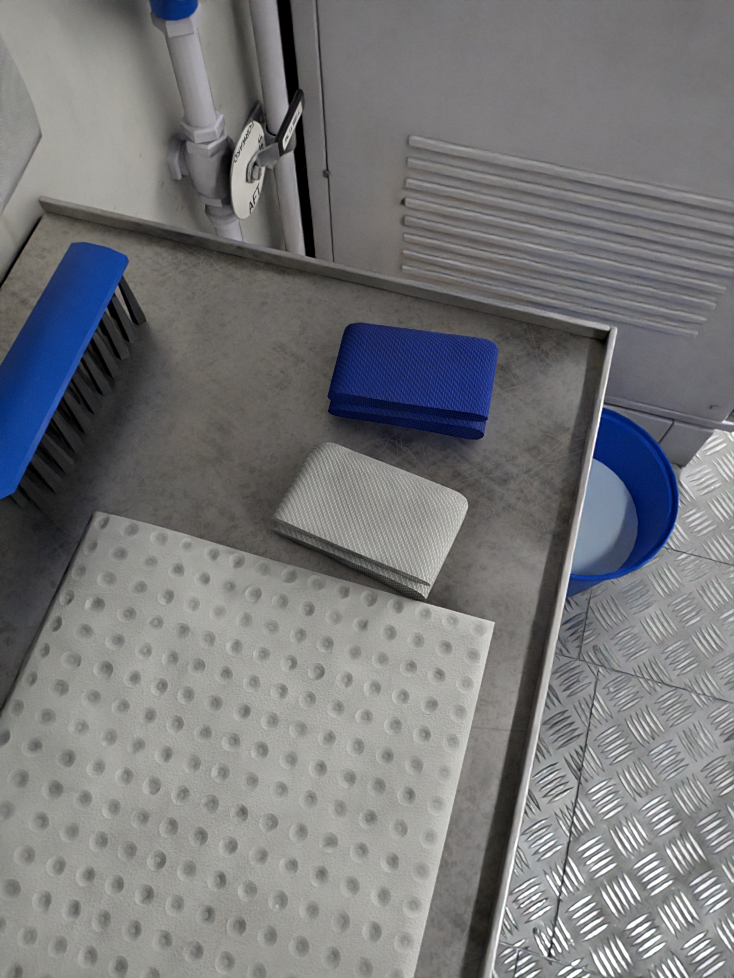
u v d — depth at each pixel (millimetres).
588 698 1331
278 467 508
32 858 406
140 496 500
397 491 469
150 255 578
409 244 1169
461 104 929
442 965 395
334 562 482
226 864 407
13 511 496
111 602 461
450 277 1201
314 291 564
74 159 628
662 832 1246
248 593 466
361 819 416
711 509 1469
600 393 515
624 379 1314
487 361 507
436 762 427
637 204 986
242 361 541
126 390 532
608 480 1343
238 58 883
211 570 471
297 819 416
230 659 450
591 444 500
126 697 440
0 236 564
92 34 609
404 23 858
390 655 451
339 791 422
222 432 518
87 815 415
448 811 417
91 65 618
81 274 496
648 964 1173
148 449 514
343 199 1124
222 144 758
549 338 547
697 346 1190
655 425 1409
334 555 472
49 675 446
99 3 608
